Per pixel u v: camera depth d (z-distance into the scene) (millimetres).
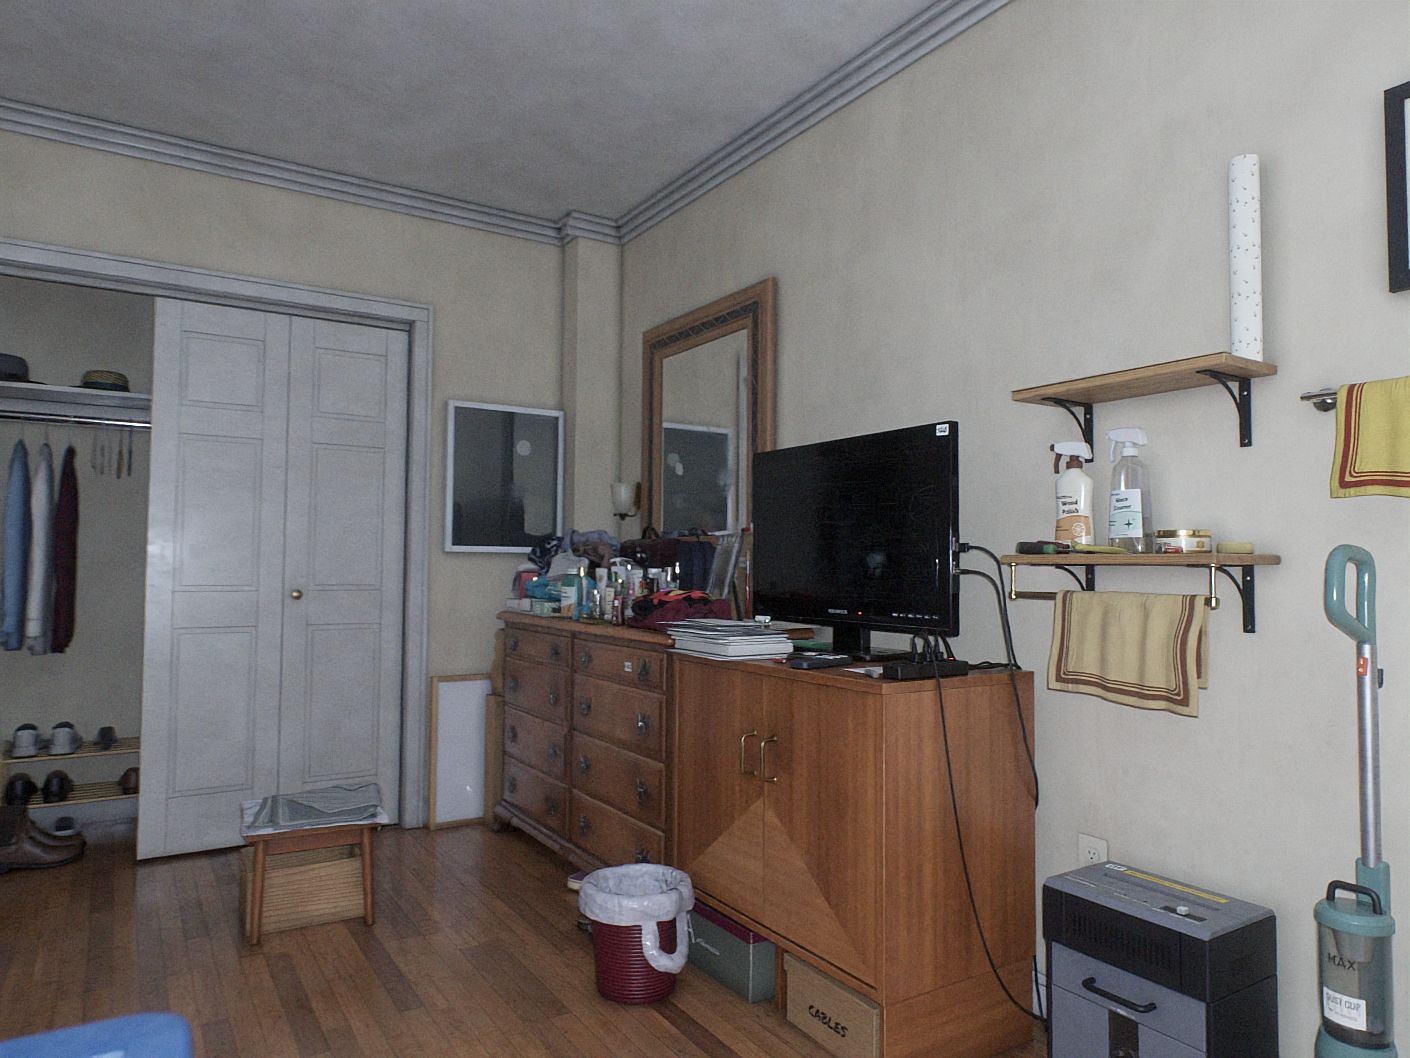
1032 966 2045
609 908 2165
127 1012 2133
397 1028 2069
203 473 3326
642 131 3163
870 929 1849
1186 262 1889
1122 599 1749
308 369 3529
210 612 3324
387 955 2454
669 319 3678
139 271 3190
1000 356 2283
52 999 2194
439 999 2209
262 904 2539
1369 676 1497
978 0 2337
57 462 3665
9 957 2424
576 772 3033
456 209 3788
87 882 2994
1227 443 1808
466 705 3709
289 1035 2035
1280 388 1728
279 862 2852
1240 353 1732
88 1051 609
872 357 2673
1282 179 1736
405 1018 2115
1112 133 2040
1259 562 1674
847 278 2776
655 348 3699
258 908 2533
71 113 3067
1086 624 1811
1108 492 2023
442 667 3728
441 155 3361
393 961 2417
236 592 3371
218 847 3314
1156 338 1939
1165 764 1895
